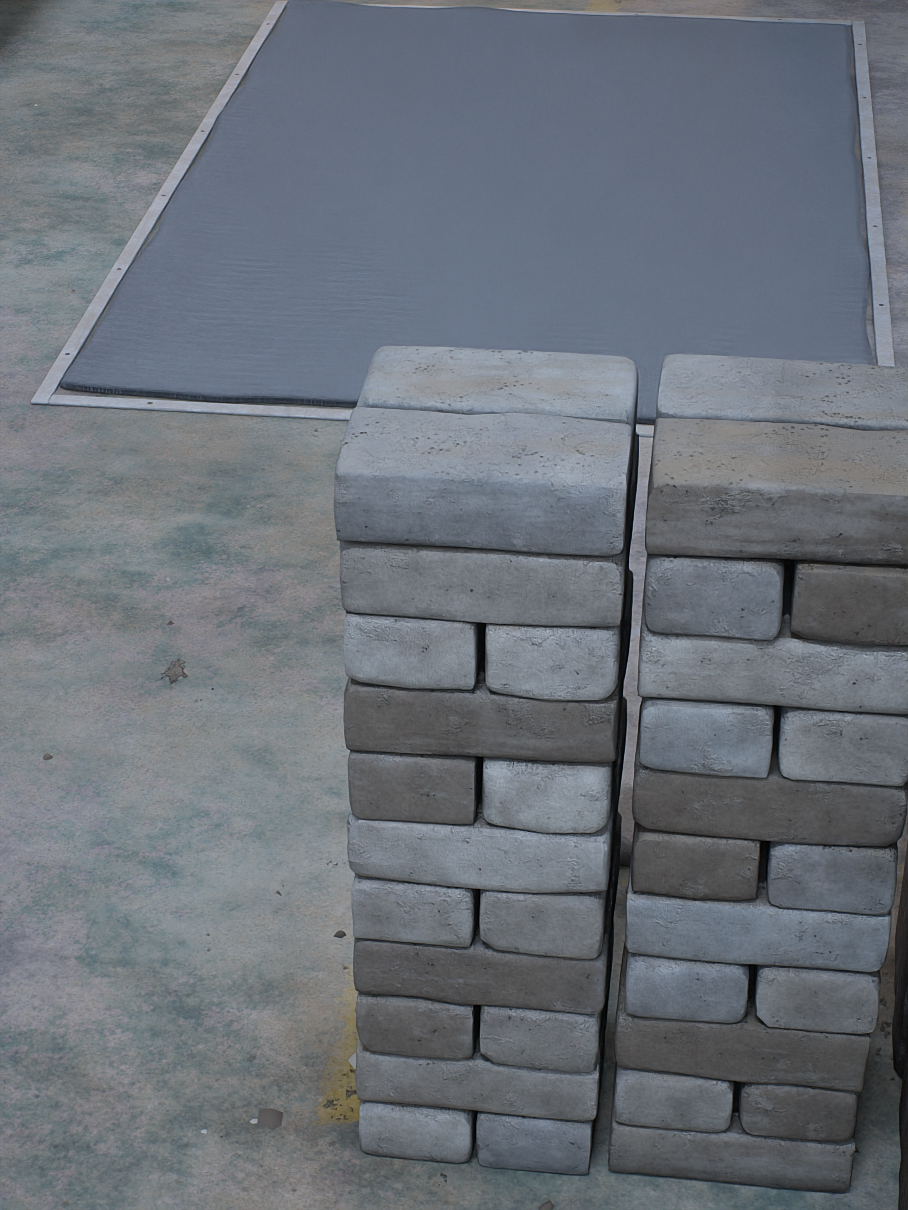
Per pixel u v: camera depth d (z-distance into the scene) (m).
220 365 3.308
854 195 3.825
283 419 3.181
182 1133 2.030
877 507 1.584
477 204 3.815
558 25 4.594
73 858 2.362
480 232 3.714
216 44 4.541
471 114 4.175
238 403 3.224
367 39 4.540
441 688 1.712
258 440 3.130
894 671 1.657
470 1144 1.979
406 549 1.650
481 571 1.650
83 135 4.121
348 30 4.588
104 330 3.403
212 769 2.491
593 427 1.664
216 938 2.254
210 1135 2.028
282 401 3.218
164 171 3.969
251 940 2.251
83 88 4.332
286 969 2.214
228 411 3.193
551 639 1.672
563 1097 1.932
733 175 3.915
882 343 3.358
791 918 1.797
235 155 4.003
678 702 1.701
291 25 4.605
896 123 4.138
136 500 2.993
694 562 1.626
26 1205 1.959
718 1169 1.960
